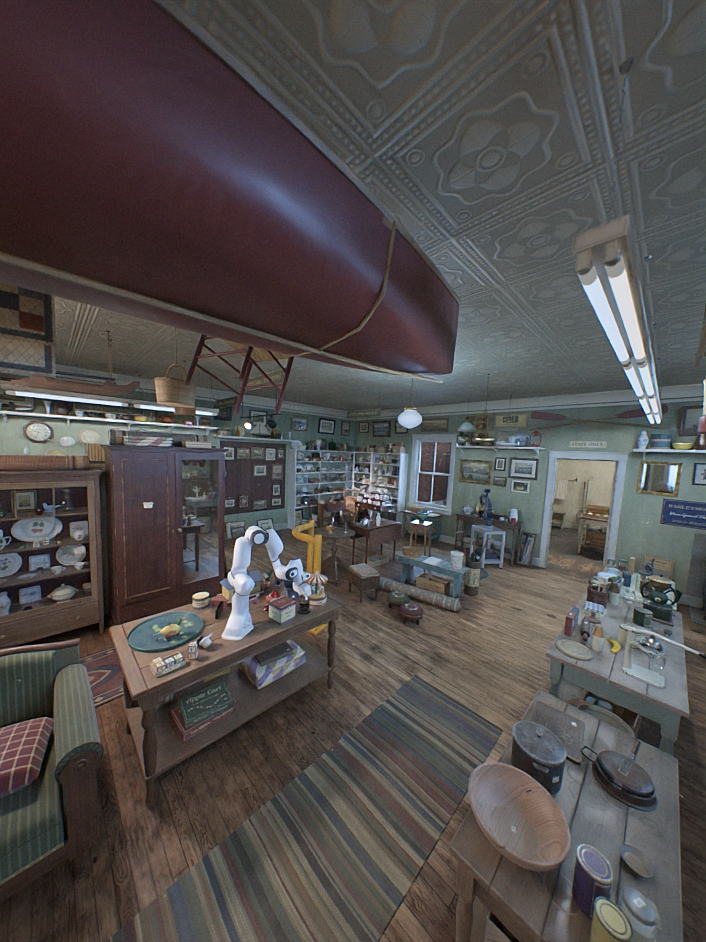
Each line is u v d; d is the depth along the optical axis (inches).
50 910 52.53
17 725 61.42
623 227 30.90
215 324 40.44
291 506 301.18
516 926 39.42
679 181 47.31
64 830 54.85
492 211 54.55
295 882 56.95
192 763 77.62
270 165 25.36
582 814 48.38
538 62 33.73
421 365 59.44
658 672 72.40
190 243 26.20
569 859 42.89
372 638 132.35
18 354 50.66
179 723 77.51
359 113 39.55
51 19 16.58
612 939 32.65
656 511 183.05
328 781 74.50
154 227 24.42
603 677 70.23
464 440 241.90
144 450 125.68
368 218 33.99
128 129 19.84
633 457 189.34
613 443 195.77
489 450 250.67
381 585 177.29
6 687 64.82
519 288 79.14
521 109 38.36
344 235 31.92
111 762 77.08
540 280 75.20
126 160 20.71
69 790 52.52
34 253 26.41
